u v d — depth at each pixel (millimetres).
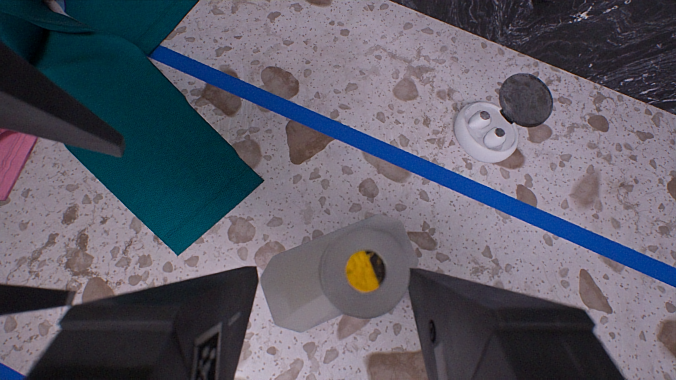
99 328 81
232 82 419
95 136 125
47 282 332
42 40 419
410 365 328
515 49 461
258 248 356
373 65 440
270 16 456
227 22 448
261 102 412
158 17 440
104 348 77
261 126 402
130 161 375
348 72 434
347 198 379
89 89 400
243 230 361
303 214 370
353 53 444
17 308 103
